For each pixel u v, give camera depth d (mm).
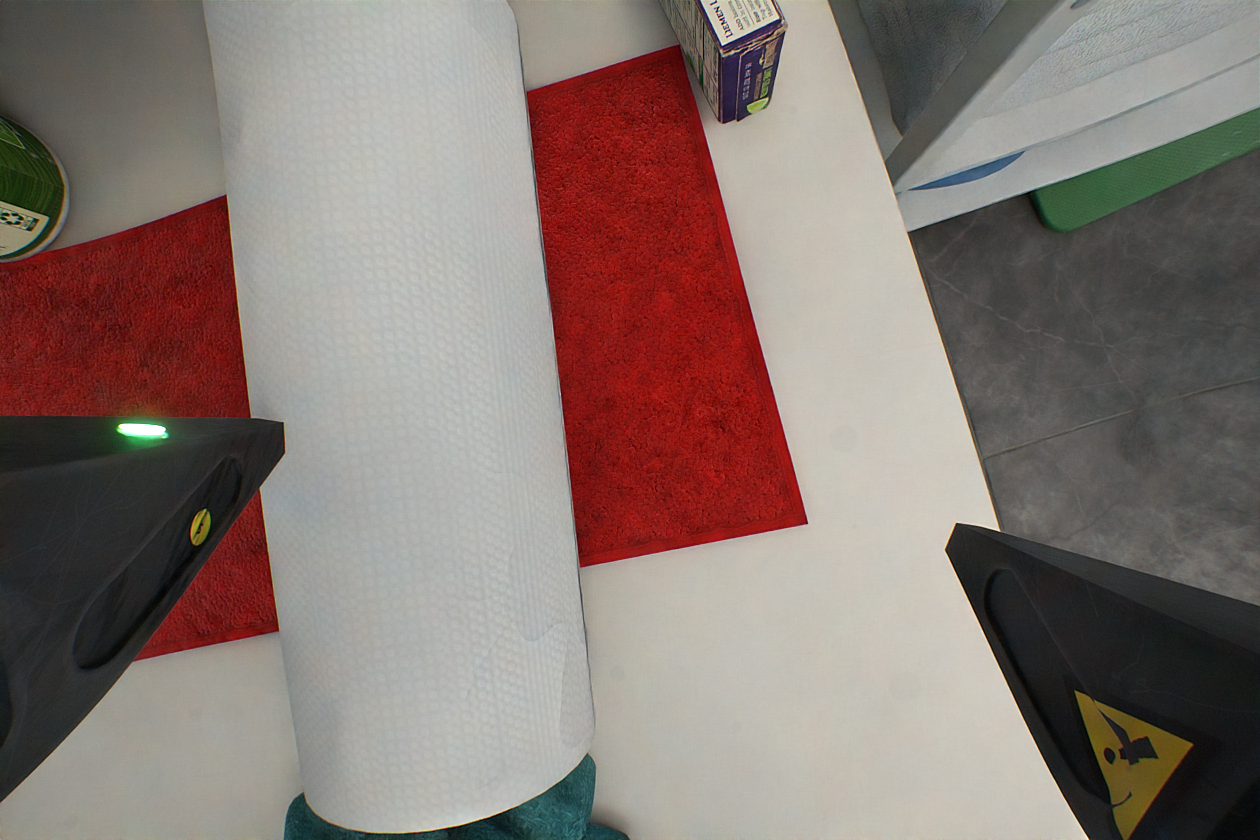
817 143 320
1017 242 1144
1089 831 70
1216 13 609
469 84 243
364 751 232
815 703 332
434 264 232
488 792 236
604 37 330
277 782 372
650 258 328
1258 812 59
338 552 229
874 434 323
